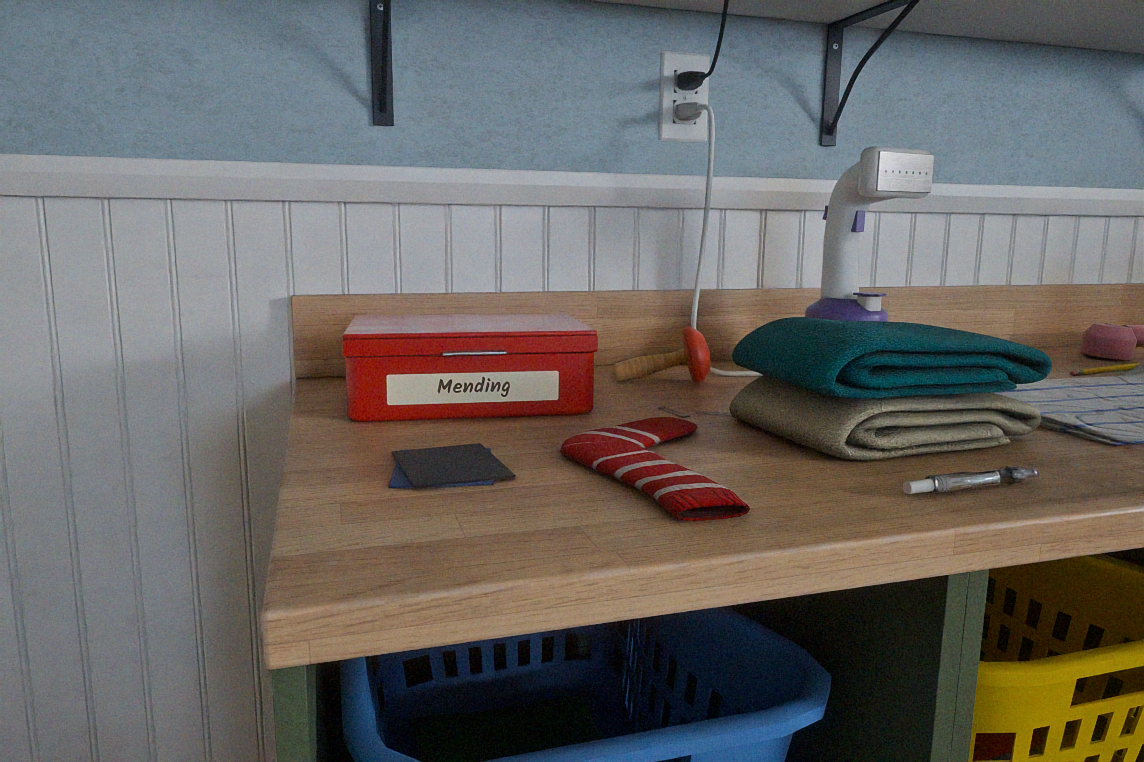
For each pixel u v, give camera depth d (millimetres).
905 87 1182
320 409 819
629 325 1095
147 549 983
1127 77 1298
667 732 582
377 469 621
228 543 1010
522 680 1050
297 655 400
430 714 1005
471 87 1002
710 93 1095
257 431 998
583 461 627
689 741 577
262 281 970
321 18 940
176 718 1028
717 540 488
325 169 950
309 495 561
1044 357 691
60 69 873
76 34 872
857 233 1008
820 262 1190
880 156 909
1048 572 950
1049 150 1277
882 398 667
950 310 1247
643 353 1108
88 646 985
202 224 940
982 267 1278
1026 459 668
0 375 906
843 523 518
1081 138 1292
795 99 1134
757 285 1168
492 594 425
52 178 873
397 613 412
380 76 964
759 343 742
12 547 940
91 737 1004
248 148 941
